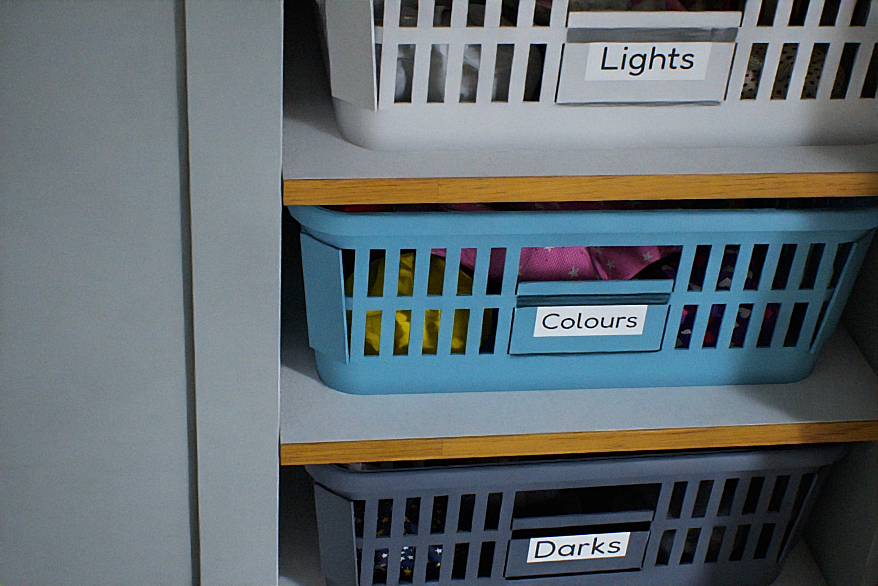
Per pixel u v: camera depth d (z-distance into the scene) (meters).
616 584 1.549
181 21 1.112
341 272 1.301
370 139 1.233
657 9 1.320
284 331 1.474
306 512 1.647
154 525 1.362
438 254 1.417
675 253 1.557
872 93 1.361
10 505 1.327
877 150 1.297
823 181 1.257
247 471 1.334
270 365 1.277
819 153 1.285
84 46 1.112
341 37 1.187
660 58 1.221
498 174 1.217
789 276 1.371
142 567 1.387
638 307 1.370
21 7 1.089
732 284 1.368
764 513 1.518
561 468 1.419
